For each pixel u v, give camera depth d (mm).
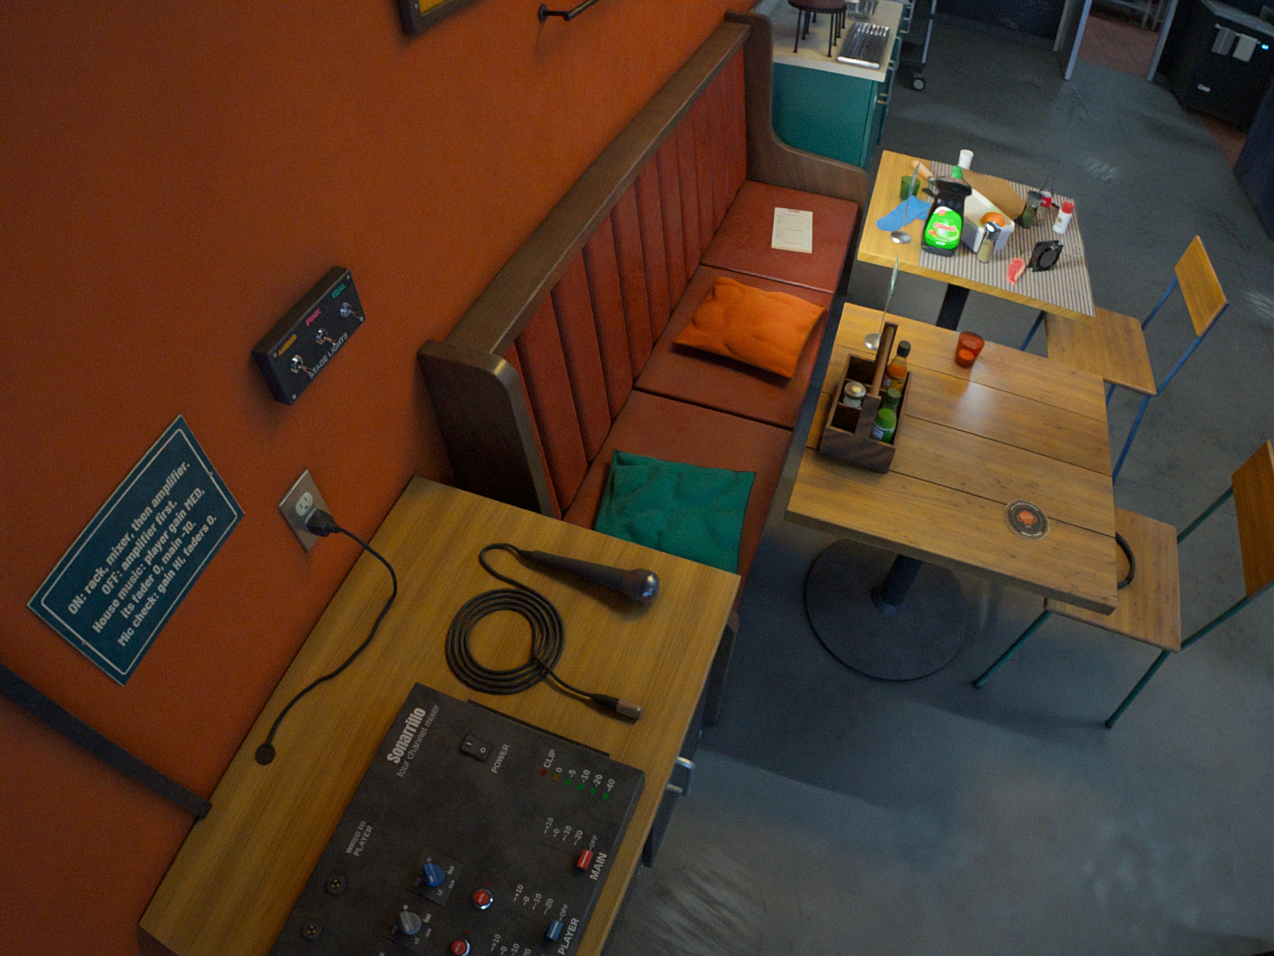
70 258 572
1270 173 3429
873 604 2090
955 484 1452
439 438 1367
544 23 1241
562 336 1580
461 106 1097
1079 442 1508
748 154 2694
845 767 1844
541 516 1240
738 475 1803
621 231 1718
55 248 553
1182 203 3615
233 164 723
